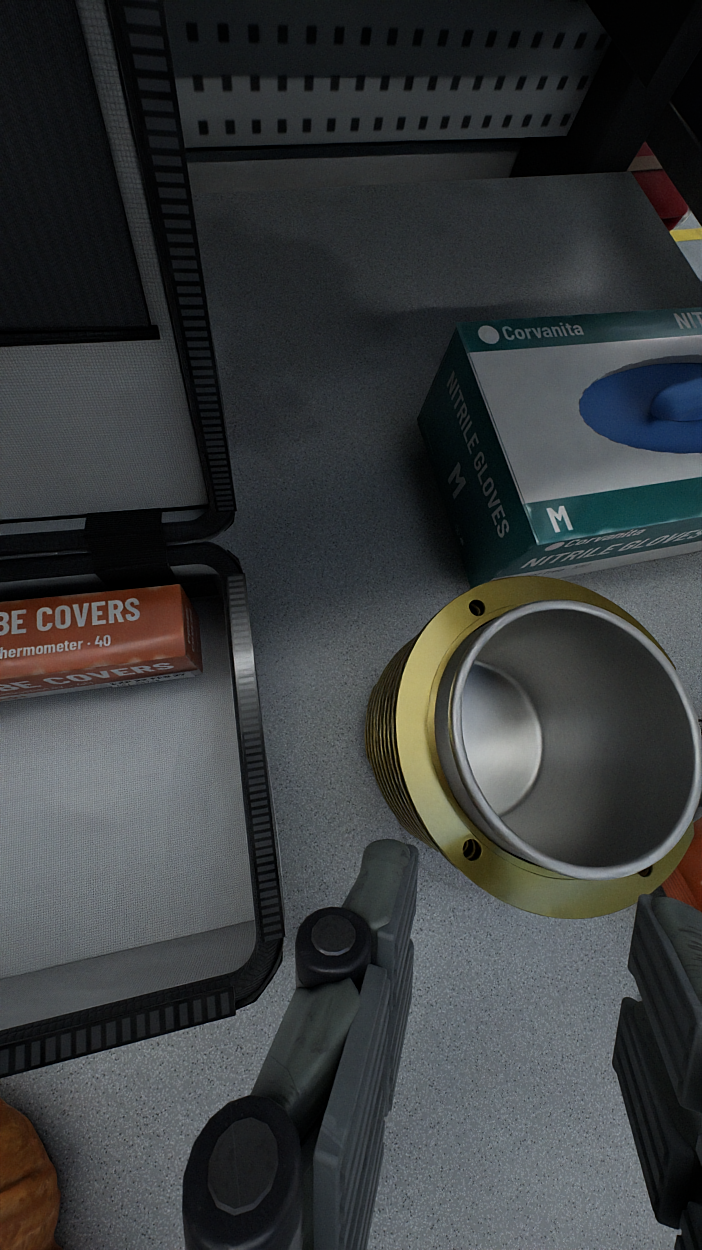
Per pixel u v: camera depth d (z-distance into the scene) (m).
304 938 0.088
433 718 0.151
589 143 0.393
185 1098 0.185
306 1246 0.072
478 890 0.222
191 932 0.189
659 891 0.234
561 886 0.141
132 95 0.089
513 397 0.221
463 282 0.341
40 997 0.156
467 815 0.146
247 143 0.347
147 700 0.213
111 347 0.133
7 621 0.172
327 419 0.289
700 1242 0.071
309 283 0.319
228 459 0.156
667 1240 0.193
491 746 0.226
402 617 0.257
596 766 0.188
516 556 0.217
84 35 0.088
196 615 0.219
